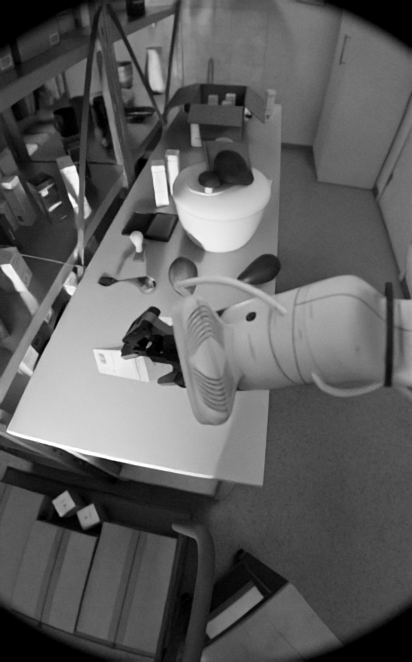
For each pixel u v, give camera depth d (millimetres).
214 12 2103
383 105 2027
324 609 1026
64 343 662
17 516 913
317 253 2119
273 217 910
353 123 2190
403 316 187
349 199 2505
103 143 1043
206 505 1258
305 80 2449
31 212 790
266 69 2435
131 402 588
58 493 1107
